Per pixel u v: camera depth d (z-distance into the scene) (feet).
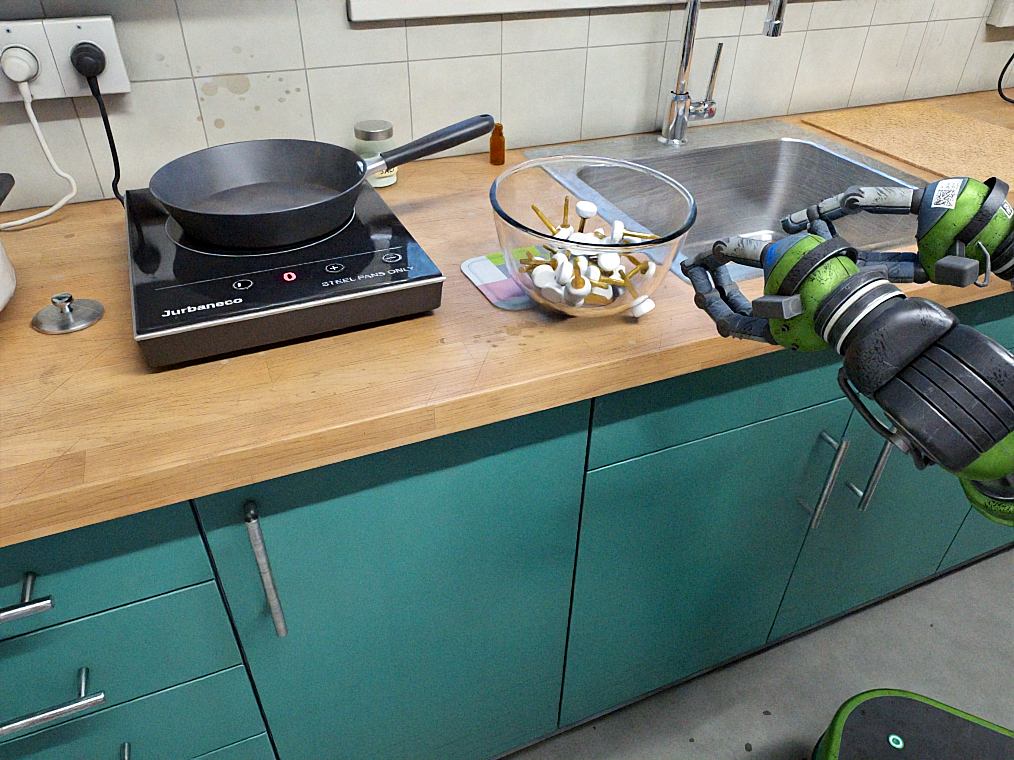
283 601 2.549
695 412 2.873
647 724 4.458
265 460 2.025
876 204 2.040
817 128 4.416
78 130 3.156
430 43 3.530
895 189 2.024
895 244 3.069
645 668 3.922
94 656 2.347
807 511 3.507
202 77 3.230
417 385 2.225
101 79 2.987
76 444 1.980
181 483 1.958
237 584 2.419
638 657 3.821
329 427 2.056
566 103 3.983
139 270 2.395
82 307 2.516
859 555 4.198
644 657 3.847
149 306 2.209
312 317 2.318
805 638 4.969
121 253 2.912
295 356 2.341
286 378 2.243
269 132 3.466
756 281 2.807
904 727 3.592
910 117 4.584
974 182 1.924
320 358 2.334
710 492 3.229
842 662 4.825
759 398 2.988
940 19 4.681
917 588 5.326
